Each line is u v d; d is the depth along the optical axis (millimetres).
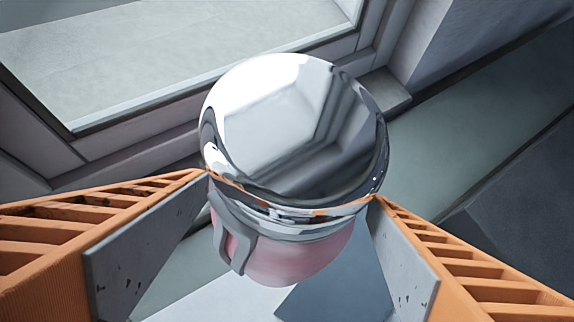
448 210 476
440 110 540
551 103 637
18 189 260
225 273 363
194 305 344
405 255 74
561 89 661
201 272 356
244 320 354
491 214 396
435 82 595
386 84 495
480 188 474
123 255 54
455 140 530
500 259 391
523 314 51
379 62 485
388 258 86
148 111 297
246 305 359
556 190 444
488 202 401
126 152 315
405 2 398
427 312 61
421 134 512
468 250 76
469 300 51
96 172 302
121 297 55
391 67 507
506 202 410
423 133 514
